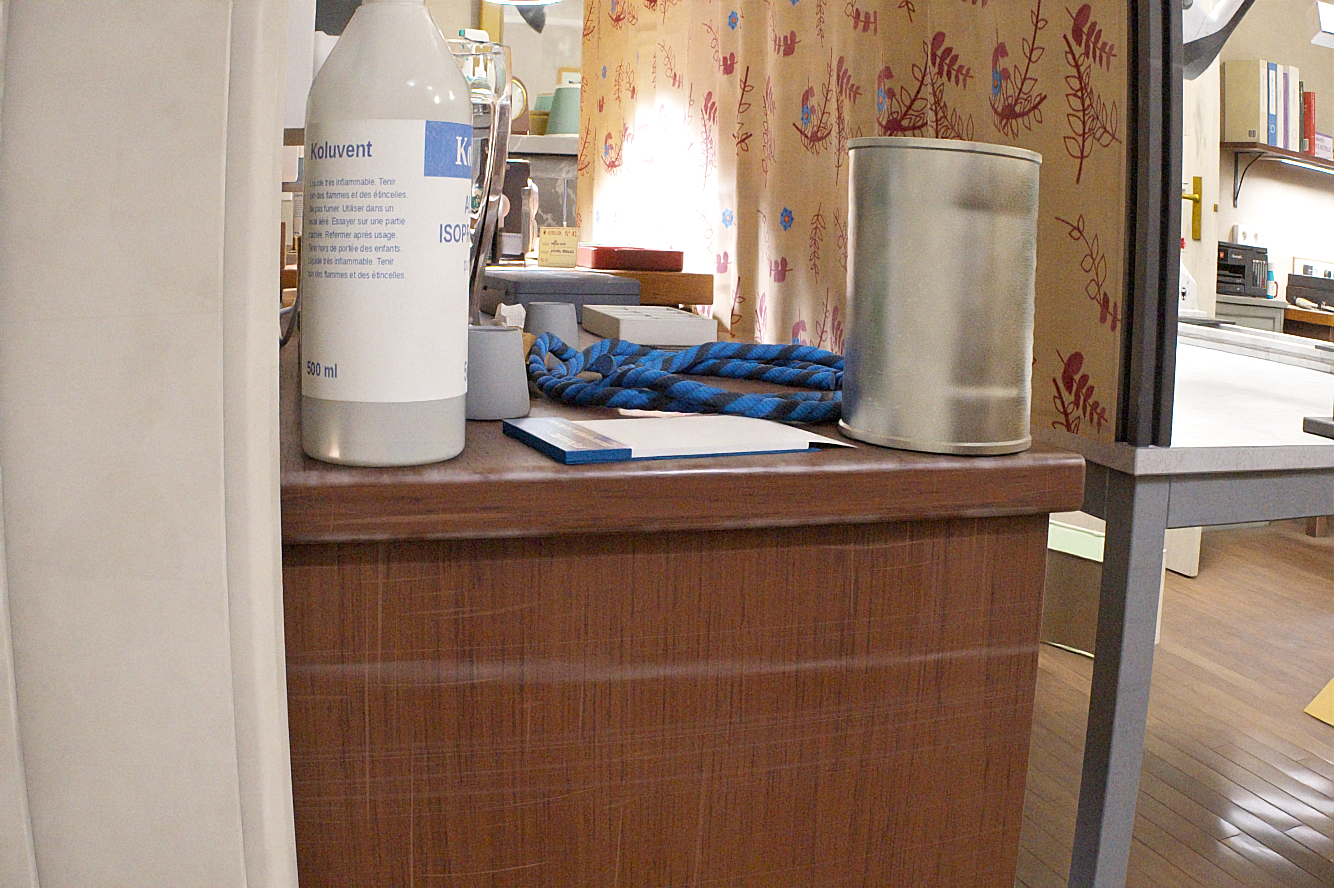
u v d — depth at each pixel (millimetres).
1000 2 1026
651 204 2143
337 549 479
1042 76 979
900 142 548
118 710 371
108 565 365
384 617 488
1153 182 891
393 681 493
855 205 580
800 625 550
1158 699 2724
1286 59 4974
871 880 581
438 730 501
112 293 356
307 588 477
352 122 454
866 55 1320
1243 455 955
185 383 368
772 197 1562
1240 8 1693
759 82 1626
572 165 3733
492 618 503
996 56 1039
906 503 546
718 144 1762
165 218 359
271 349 419
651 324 1004
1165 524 947
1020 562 585
